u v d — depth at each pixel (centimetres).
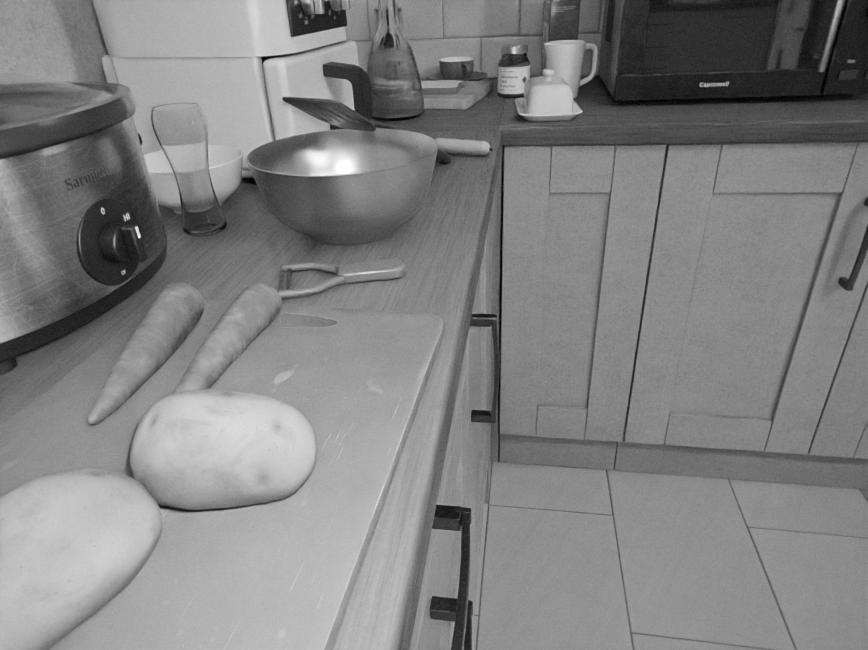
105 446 35.4
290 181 56.0
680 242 120.3
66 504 24.1
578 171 116.2
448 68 153.5
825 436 137.8
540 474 159.7
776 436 139.6
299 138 70.3
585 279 128.2
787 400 134.6
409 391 38.9
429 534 33.7
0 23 77.6
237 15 73.7
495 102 133.2
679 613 124.2
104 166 47.6
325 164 72.4
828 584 128.9
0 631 22.0
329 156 72.4
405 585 27.9
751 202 115.6
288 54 80.4
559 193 119.9
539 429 148.5
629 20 114.1
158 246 55.8
